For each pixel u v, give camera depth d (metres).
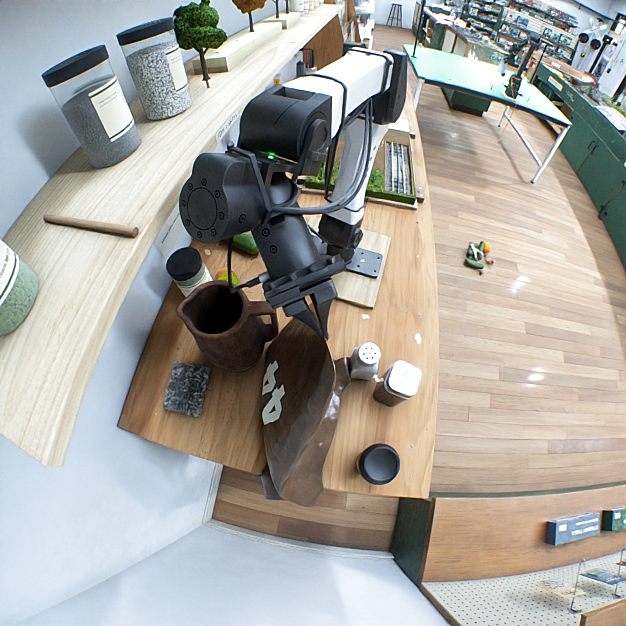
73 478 0.372
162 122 0.319
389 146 0.903
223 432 0.510
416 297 0.648
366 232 0.725
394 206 0.789
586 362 1.445
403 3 5.526
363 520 1.123
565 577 0.533
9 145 0.208
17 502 0.246
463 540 0.739
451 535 0.753
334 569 0.826
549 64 3.326
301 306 0.262
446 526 0.771
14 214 0.243
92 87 0.227
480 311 1.637
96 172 0.271
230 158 0.202
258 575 0.686
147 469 0.627
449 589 0.611
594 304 1.659
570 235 2.001
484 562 0.688
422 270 0.684
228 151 0.225
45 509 0.296
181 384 0.545
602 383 1.365
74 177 0.272
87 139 0.235
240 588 0.579
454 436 1.297
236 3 0.422
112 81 0.211
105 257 0.208
